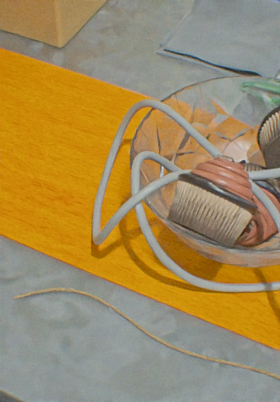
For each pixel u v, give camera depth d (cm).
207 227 66.6
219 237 67.0
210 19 98.8
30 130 87.9
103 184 81.7
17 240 78.7
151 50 96.3
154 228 79.3
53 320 73.5
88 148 86.1
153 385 69.2
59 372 70.2
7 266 77.3
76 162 84.9
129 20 99.9
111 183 83.0
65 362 70.8
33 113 89.5
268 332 71.8
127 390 69.0
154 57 95.5
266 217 72.4
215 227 66.7
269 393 68.5
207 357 70.5
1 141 87.0
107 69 94.3
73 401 68.4
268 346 71.2
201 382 69.3
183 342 71.8
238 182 67.3
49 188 82.7
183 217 67.2
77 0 95.7
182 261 76.8
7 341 72.2
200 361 70.6
